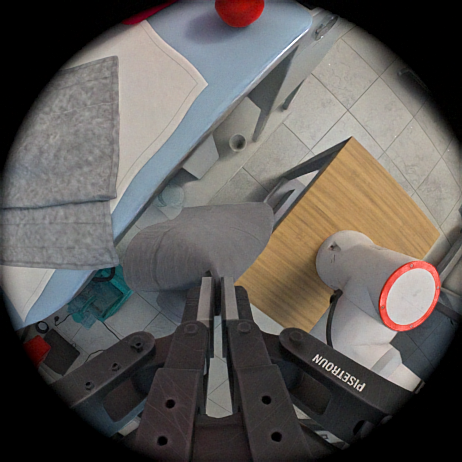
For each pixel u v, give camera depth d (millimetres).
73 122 264
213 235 170
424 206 1201
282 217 511
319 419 63
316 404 67
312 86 1087
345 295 350
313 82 1084
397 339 1350
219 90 270
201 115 275
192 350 67
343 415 55
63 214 288
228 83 269
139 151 279
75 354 1280
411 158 1154
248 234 218
